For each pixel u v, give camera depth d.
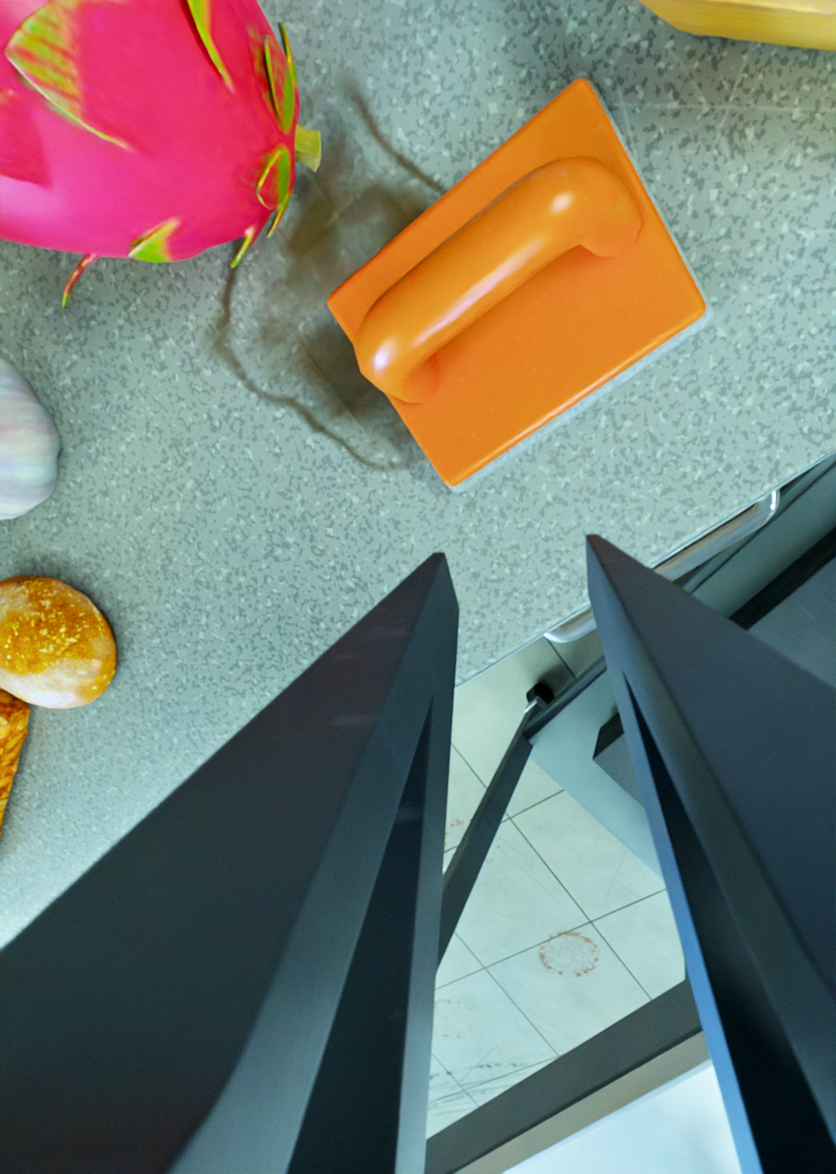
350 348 0.198
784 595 0.789
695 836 0.059
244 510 0.223
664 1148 0.249
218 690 0.250
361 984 0.054
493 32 0.166
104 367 0.214
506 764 0.933
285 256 0.192
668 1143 0.247
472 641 0.225
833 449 0.187
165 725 0.260
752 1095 0.050
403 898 0.057
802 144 0.163
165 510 0.228
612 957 1.425
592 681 0.976
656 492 0.198
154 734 0.263
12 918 0.316
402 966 0.055
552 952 1.449
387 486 0.211
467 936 1.475
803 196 0.167
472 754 1.308
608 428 0.194
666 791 0.061
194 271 0.199
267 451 0.214
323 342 0.199
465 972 1.513
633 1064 0.263
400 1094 0.051
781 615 0.787
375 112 0.176
